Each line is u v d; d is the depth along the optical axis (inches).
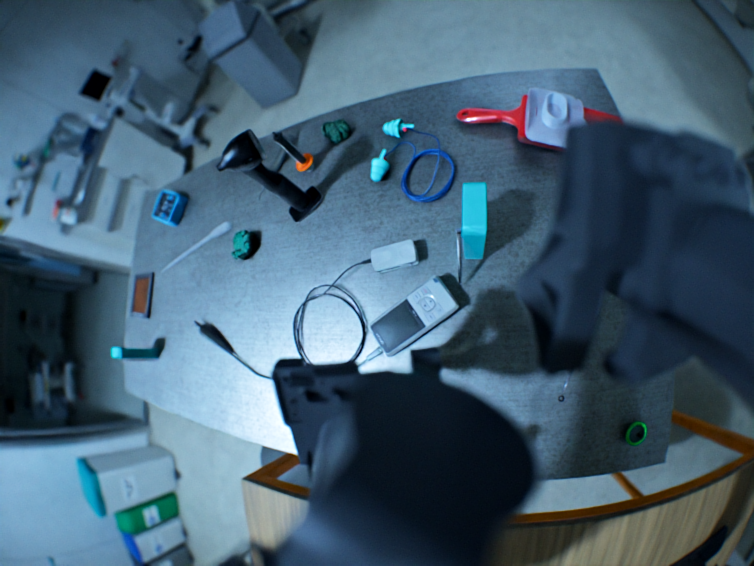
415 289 14.39
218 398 19.61
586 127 2.47
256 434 17.82
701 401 28.16
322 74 71.30
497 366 13.30
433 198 15.94
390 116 17.99
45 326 114.46
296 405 6.27
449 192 15.65
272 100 73.85
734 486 4.93
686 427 15.10
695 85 31.90
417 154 16.31
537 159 14.03
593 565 8.19
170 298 23.85
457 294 14.62
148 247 27.34
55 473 38.47
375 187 17.44
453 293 14.71
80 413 112.28
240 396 18.80
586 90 13.23
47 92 37.98
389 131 16.86
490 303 13.93
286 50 66.09
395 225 16.53
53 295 132.17
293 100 73.37
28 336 108.43
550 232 4.09
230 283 20.79
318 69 72.48
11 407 78.32
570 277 3.39
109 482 46.43
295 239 19.05
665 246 2.29
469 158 15.51
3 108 23.81
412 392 3.14
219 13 45.83
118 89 63.81
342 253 17.51
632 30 39.31
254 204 21.23
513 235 14.00
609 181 2.60
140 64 69.47
